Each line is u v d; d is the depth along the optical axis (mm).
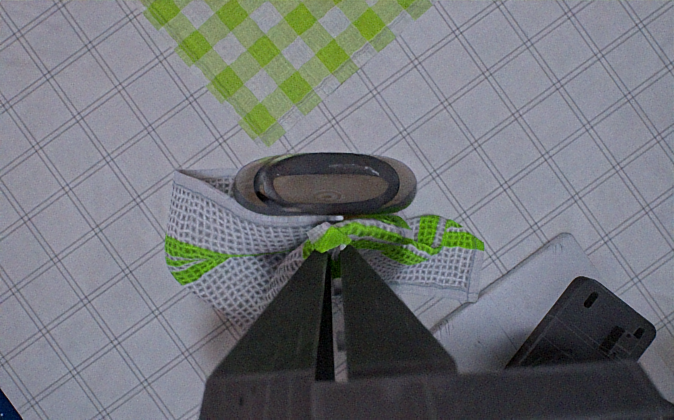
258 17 260
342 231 143
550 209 262
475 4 262
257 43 260
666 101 262
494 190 262
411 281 258
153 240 261
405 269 253
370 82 262
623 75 262
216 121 261
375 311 71
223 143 261
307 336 62
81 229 261
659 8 262
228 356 57
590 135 262
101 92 261
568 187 262
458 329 252
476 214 262
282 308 77
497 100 262
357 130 262
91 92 261
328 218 164
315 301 80
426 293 259
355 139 262
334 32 260
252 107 260
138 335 262
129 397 262
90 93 261
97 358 262
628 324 242
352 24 260
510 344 252
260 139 260
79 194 261
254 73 260
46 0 261
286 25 260
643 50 262
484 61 262
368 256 199
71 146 261
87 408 262
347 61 260
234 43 260
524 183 262
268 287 210
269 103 260
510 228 262
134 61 261
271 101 260
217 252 201
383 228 163
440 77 262
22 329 261
